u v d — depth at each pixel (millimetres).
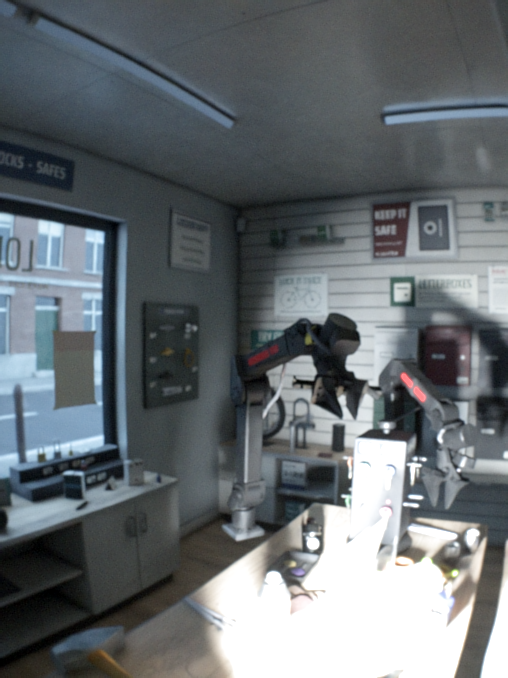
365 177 2870
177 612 803
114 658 633
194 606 813
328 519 1294
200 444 3373
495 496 2806
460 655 1673
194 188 3186
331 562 1024
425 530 1146
